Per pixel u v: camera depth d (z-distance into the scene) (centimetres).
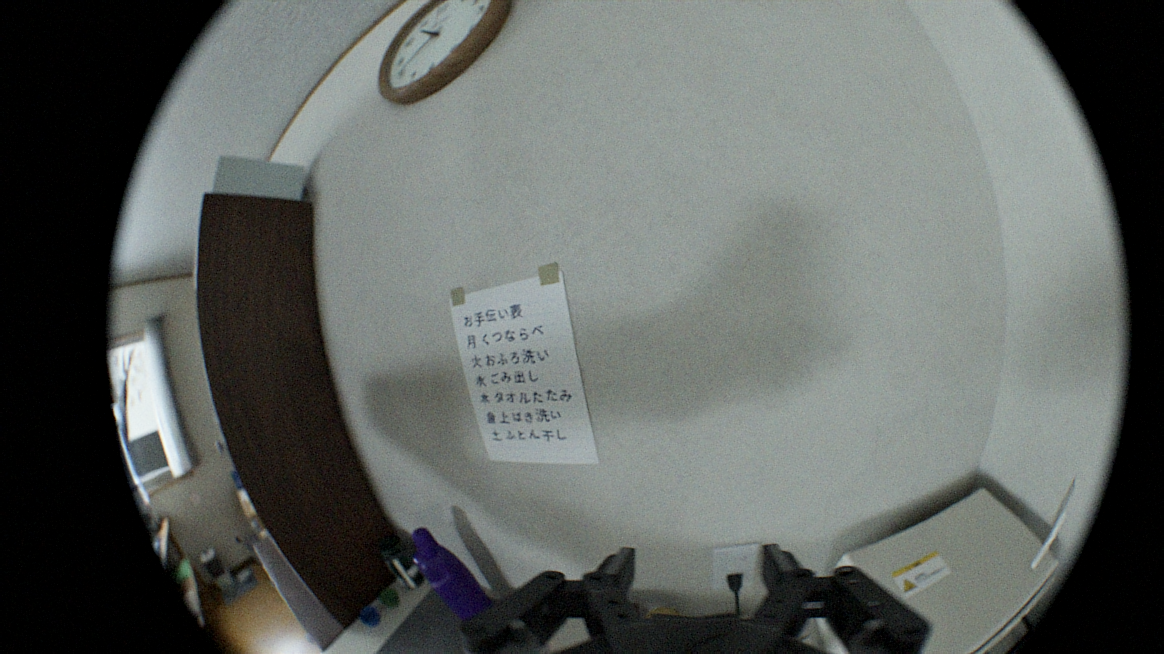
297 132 44.1
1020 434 15.0
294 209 37.3
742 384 31.5
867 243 26.0
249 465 21.9
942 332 24.6
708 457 33.6
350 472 46.7
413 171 35.8
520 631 5.7
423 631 32.4
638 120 29.1
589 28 27.6
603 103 29.4
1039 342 12.6
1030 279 13.8
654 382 33.4
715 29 24.7
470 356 37.7
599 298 33.2
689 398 32.9
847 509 30.7
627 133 29.6
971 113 15.5
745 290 30.0
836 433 29.9
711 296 30.8
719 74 26.1
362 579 36.9
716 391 32.2
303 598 25.2
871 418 28.6
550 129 31.1
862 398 28.6
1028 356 15.1
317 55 30.0
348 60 36.5
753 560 33.8
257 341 29.4
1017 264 16.3
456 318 37.2
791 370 30.1
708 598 37.6
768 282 29.3
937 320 24.7
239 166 20.3
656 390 33.5
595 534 38.9
